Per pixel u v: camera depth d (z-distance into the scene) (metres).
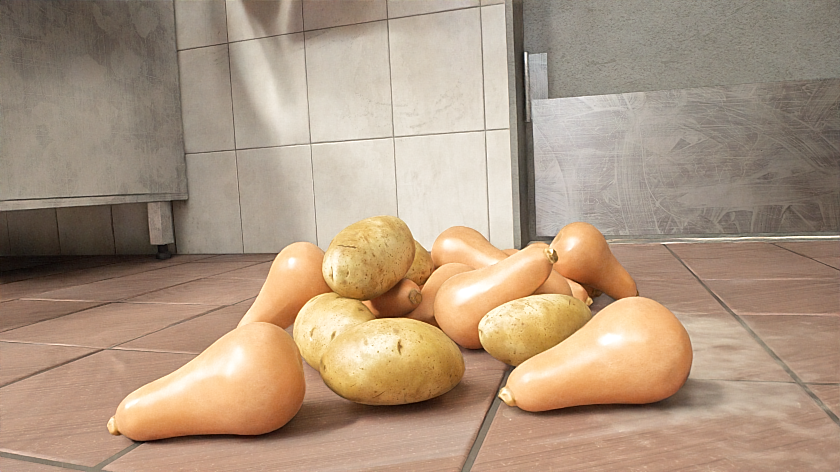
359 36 1.225
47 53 1.022
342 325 0.431
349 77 1.242
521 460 0.299
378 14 1.207
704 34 1.121
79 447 0.336
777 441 0.300
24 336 0.626
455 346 0.380
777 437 0.305
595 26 1.180
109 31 1.160
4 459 0.321
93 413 0.390
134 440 0.345
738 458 0.285
